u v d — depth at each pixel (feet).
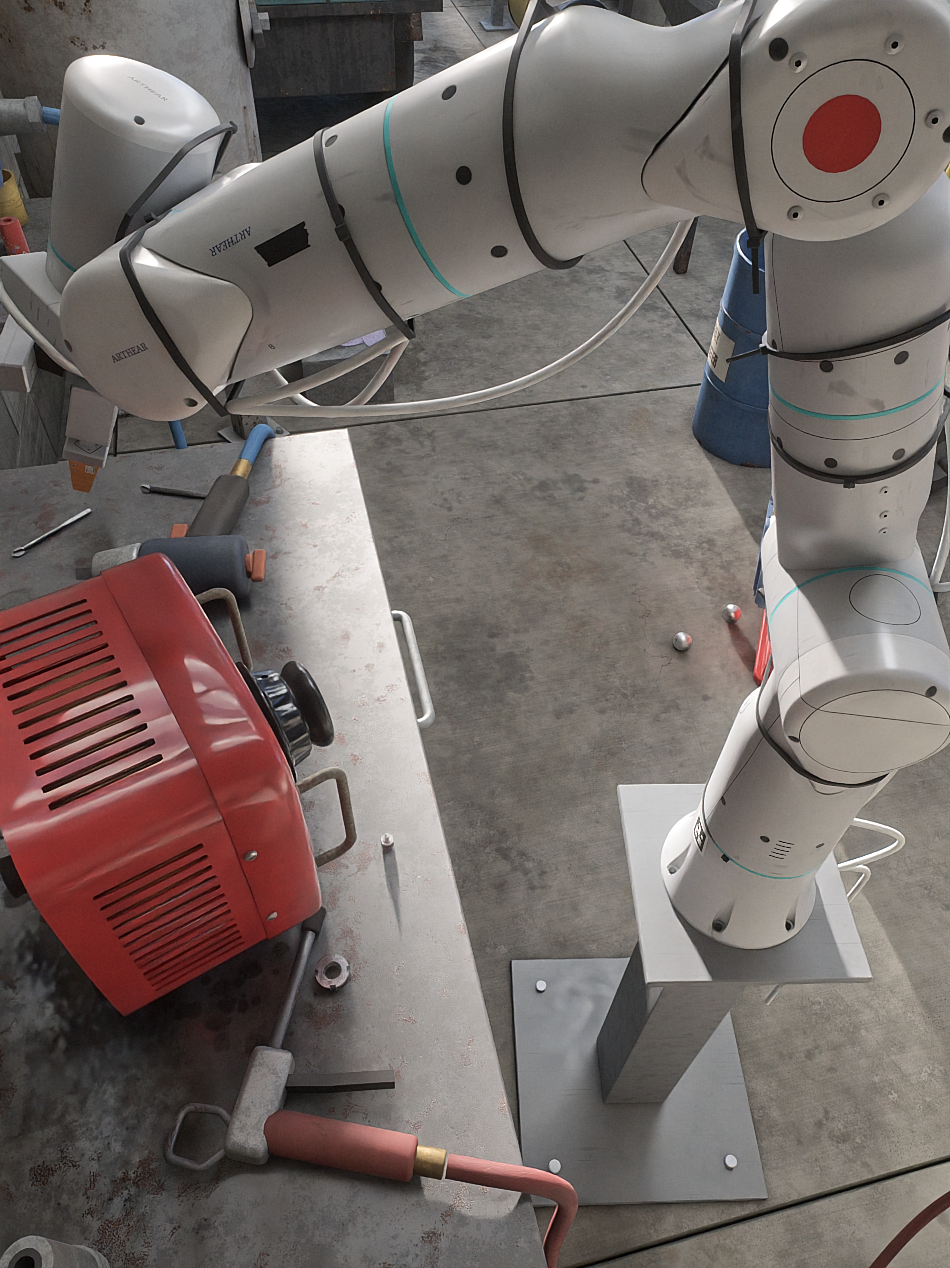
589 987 5.181
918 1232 4.478
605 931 5.443
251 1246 1.914
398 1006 2.246
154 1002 2.235
